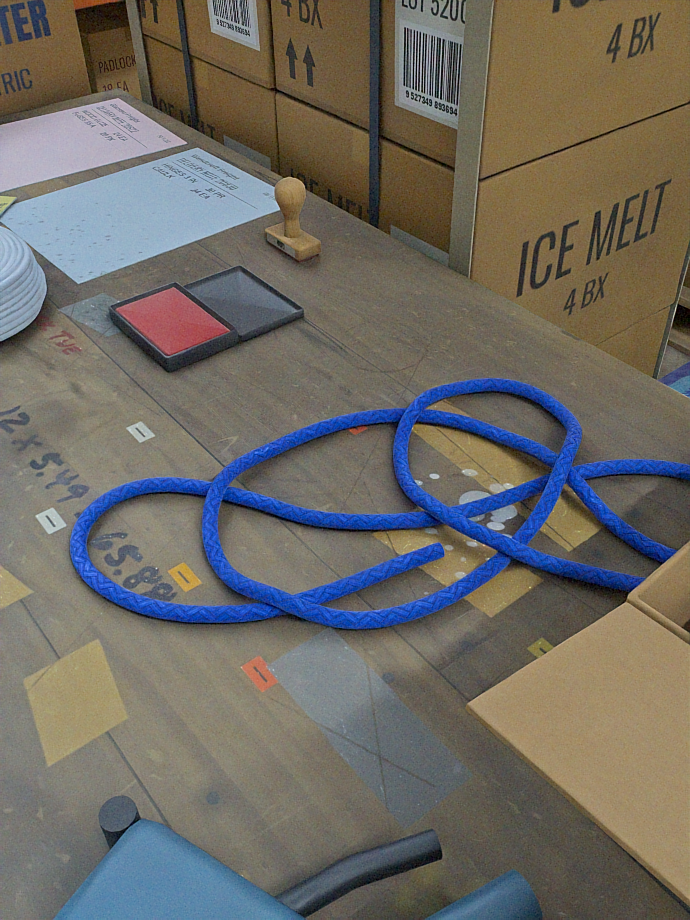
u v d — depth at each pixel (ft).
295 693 1.639
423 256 2.921
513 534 1.941
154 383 2.399
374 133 3.010
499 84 2.576
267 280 2.818
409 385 2.371
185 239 3.036
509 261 3.053
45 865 1.403
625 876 1.374
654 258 3.667
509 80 2.596
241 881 1.253
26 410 2.317
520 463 2.120
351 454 2.158
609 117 2.980
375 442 2.191
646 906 1.340
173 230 3.090
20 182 3.428
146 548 1.929
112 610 1.798
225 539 1.945
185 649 1.720
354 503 2.025
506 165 2.778
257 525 1.977
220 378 2.412
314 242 2.893
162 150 3.660
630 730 1.021
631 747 0.998
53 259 2.943
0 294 2.475
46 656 1.713
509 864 1.392
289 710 1.612
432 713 1.602
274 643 1.727
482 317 2.626
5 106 4.073
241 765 1.530
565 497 2.027
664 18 2.888
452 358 2.465
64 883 1.381
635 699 1.068
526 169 2.863
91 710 1.618
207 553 1.871
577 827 1.435
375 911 1.341
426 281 2.795
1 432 2.248
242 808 1.470
